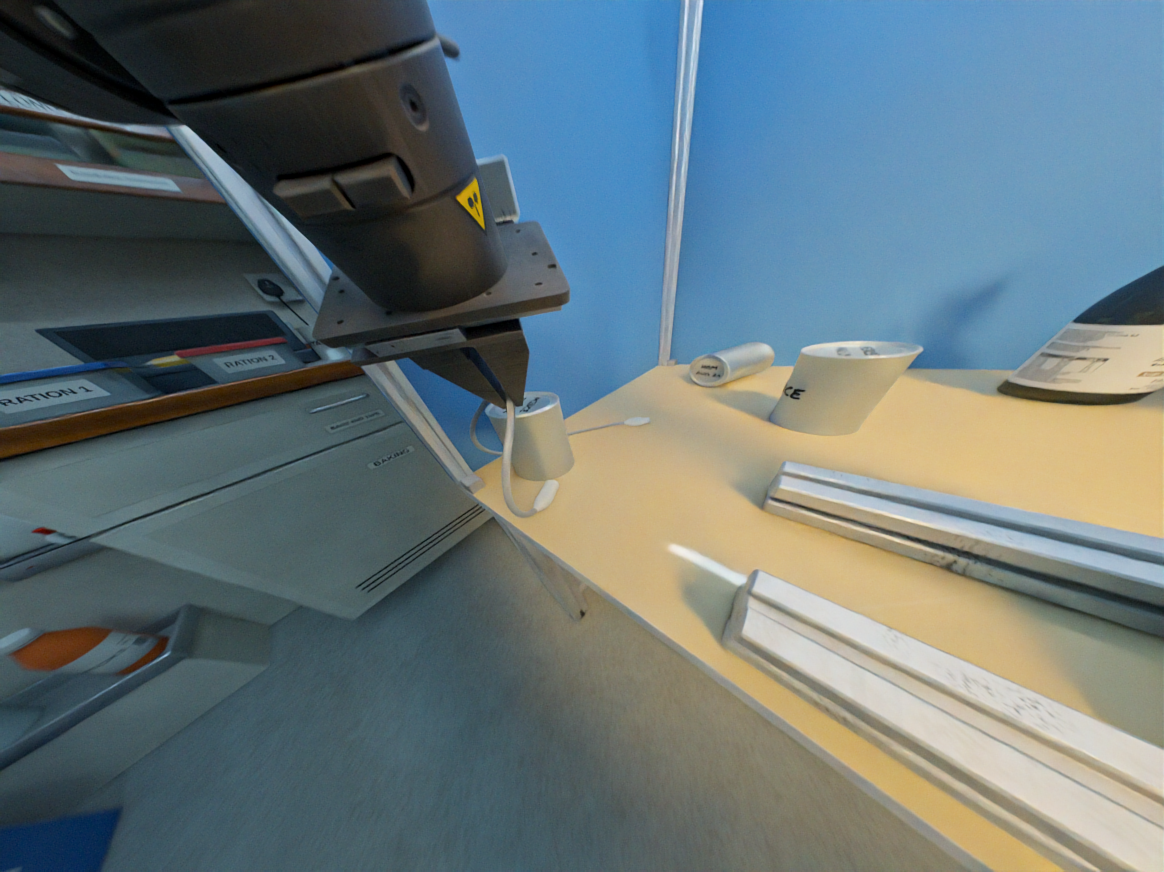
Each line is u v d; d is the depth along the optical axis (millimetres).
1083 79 212
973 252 288
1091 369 224
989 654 106
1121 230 237
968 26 224
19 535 435
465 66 175
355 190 52
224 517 432
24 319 517
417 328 93
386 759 483
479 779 445
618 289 389
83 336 525
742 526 179
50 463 310
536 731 486
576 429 362
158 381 437
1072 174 235
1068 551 108
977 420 243
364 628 712
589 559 174
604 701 508
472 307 89
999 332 309
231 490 429
